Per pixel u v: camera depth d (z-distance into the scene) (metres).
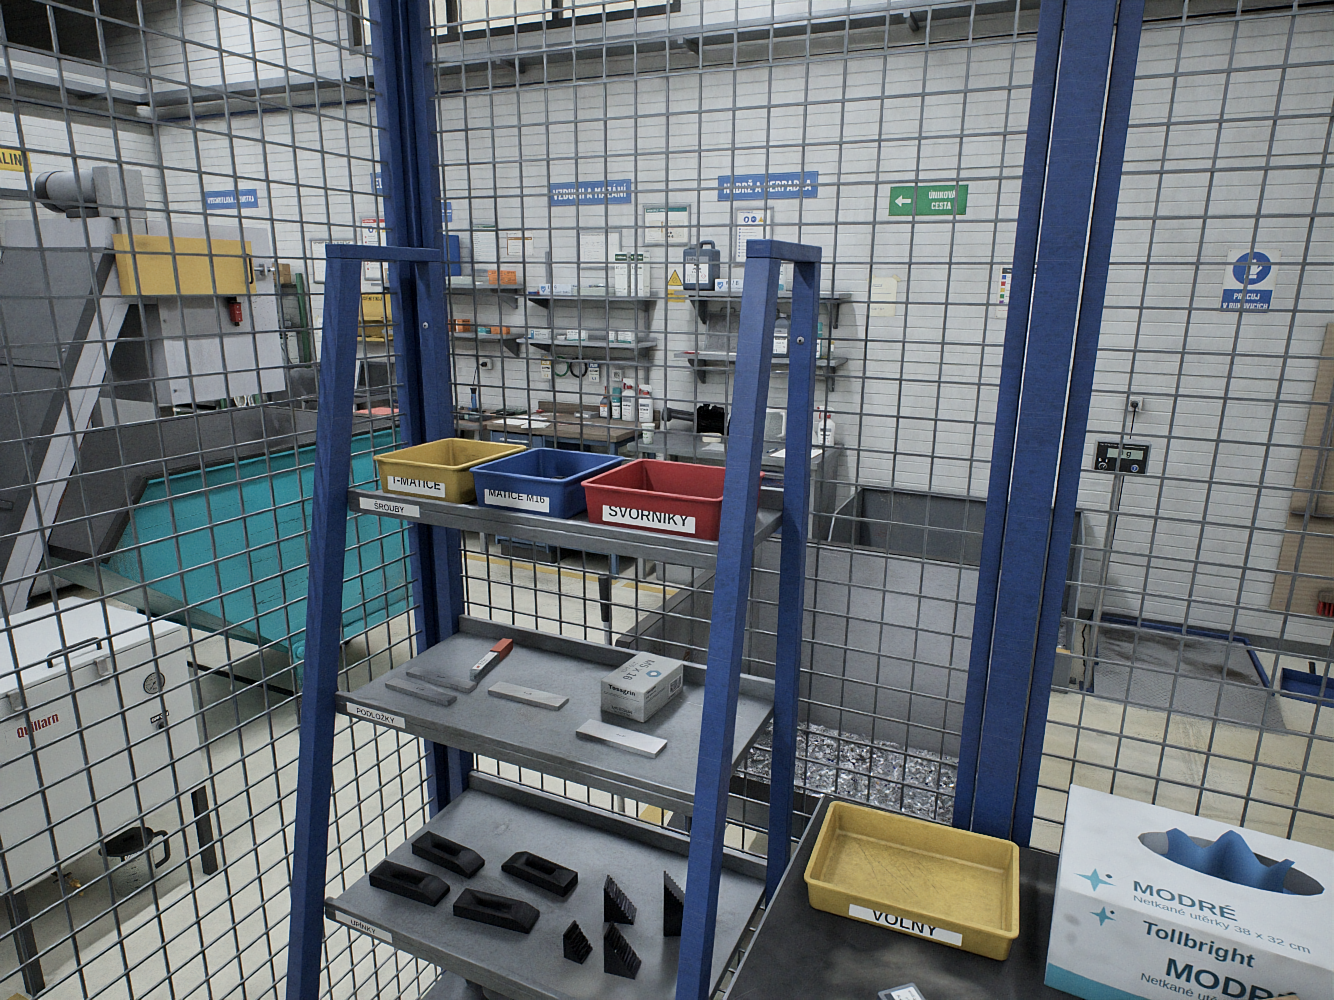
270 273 3.239
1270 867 0.905
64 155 0.901
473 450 1.349
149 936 2.303
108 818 2.231
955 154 4.290
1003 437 1.064
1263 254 3.848
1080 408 1.019
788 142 4.625
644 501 1.045
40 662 0.938
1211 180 0.923
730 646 0.945
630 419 5.326
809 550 2.557
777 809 1.279
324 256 6.209
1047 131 0.967
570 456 1.274
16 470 2.563
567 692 1.278
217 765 3.111
